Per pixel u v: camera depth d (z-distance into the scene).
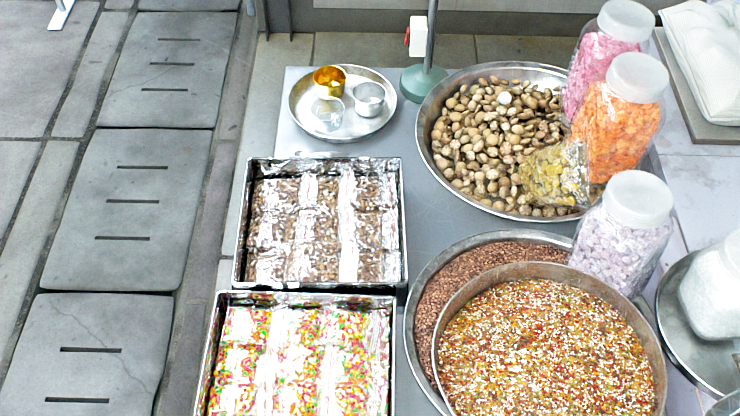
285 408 0.873
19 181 2.069
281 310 0.951
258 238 1.043
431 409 0.934
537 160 0.980
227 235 1.955
